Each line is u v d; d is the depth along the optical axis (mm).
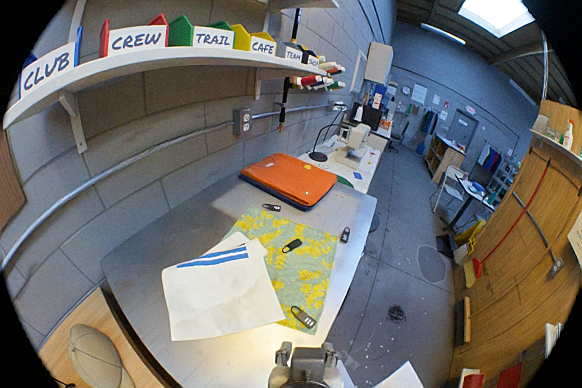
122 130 300
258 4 405
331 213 640
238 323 306
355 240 550
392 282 1376
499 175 3587
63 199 179
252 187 695
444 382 531
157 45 146
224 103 570
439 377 590
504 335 336
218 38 222
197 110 488
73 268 220
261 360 256
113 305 324
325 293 397
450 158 2960
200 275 354
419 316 1091
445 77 3498
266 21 476
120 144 310
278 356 139
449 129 4271
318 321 339
